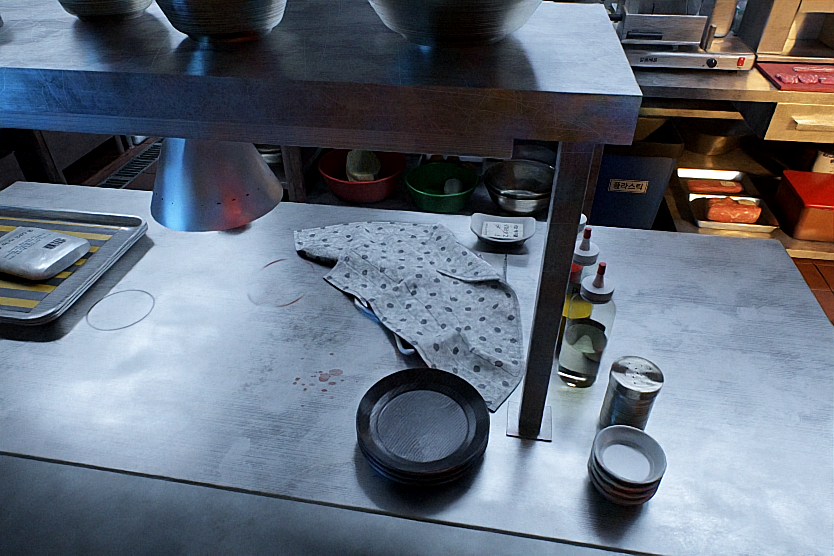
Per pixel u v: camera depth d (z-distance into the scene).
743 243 1.126
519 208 2.503
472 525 0.663
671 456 0.734
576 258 0.810
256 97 0.417
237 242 1.154
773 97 1.987
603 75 0.403
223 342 0.917
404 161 2.737
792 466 0.720
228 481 0.713
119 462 0.738
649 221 2.598
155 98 0.432
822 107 1.986
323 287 1.030
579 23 0.524
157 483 0.711
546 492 0.695
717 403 0.803
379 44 0.476
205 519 0.672
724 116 2.730
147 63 0.441
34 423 0.791
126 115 0.445
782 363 0.863
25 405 0.817
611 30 0.502
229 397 0.824
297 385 0.841
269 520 0.669
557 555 0.632
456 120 0.401
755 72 2.138
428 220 1.213
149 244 1.152
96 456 0.746
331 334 0.929
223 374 0.860
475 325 0.935
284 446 0.754
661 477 0.653
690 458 0.731
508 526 0.661
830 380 0.835
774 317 0.948
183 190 0.538
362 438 0.710
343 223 1.208
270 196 0.579
